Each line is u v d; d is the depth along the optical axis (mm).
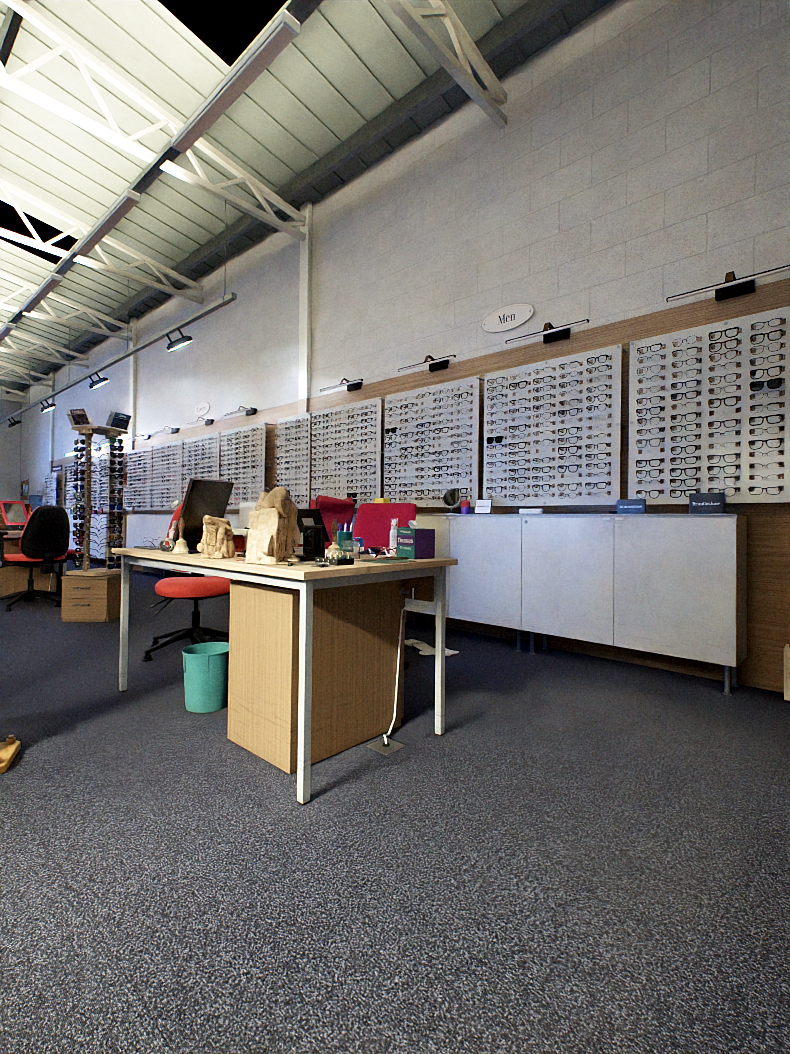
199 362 7223
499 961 1045
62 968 1027
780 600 2731
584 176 3501
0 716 2292
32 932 1114
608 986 996
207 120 3755
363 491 4729
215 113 3690
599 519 3075
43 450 12590
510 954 1062
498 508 3892
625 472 3268
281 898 1208
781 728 2249
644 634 2897
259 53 3220
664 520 2835
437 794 1662
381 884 1255
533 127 3766
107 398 9670
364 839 1428
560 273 3604
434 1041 888
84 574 4367
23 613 4704
